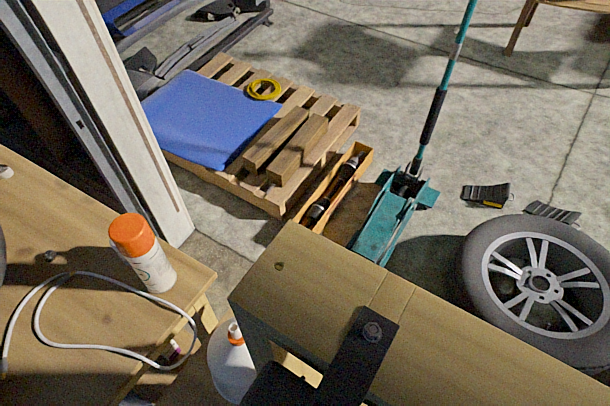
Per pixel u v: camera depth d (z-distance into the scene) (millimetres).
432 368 294
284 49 2885
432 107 1746
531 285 1633
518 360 297
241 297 329
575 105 2469
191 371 851
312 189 2154
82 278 913
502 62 2729
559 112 2439
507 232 1746
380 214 1885
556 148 2276
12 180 1082
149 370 1446
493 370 293
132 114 1410
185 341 1500
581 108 2452
